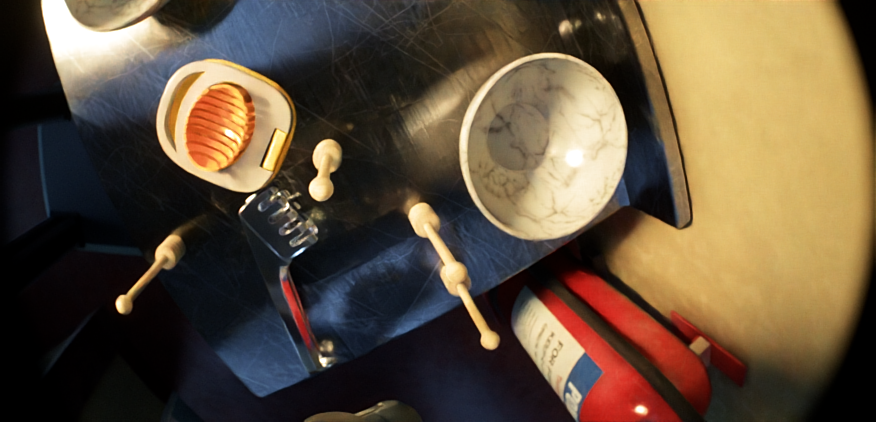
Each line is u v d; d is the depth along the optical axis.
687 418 0.234
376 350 1.325
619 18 0.242
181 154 0.257
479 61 0.307
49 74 0.806
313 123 0.291
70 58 0.218
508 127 0.322
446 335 1.370
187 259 0.291
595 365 0.352
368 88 0.294
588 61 0.312
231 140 0.268
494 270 0.356
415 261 0.337
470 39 0.301
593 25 0.276
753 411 0.280
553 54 0.251
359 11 0.277
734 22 0.172
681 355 0.306
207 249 0.294
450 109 0.311
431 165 0.319
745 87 0.189
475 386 1.469
